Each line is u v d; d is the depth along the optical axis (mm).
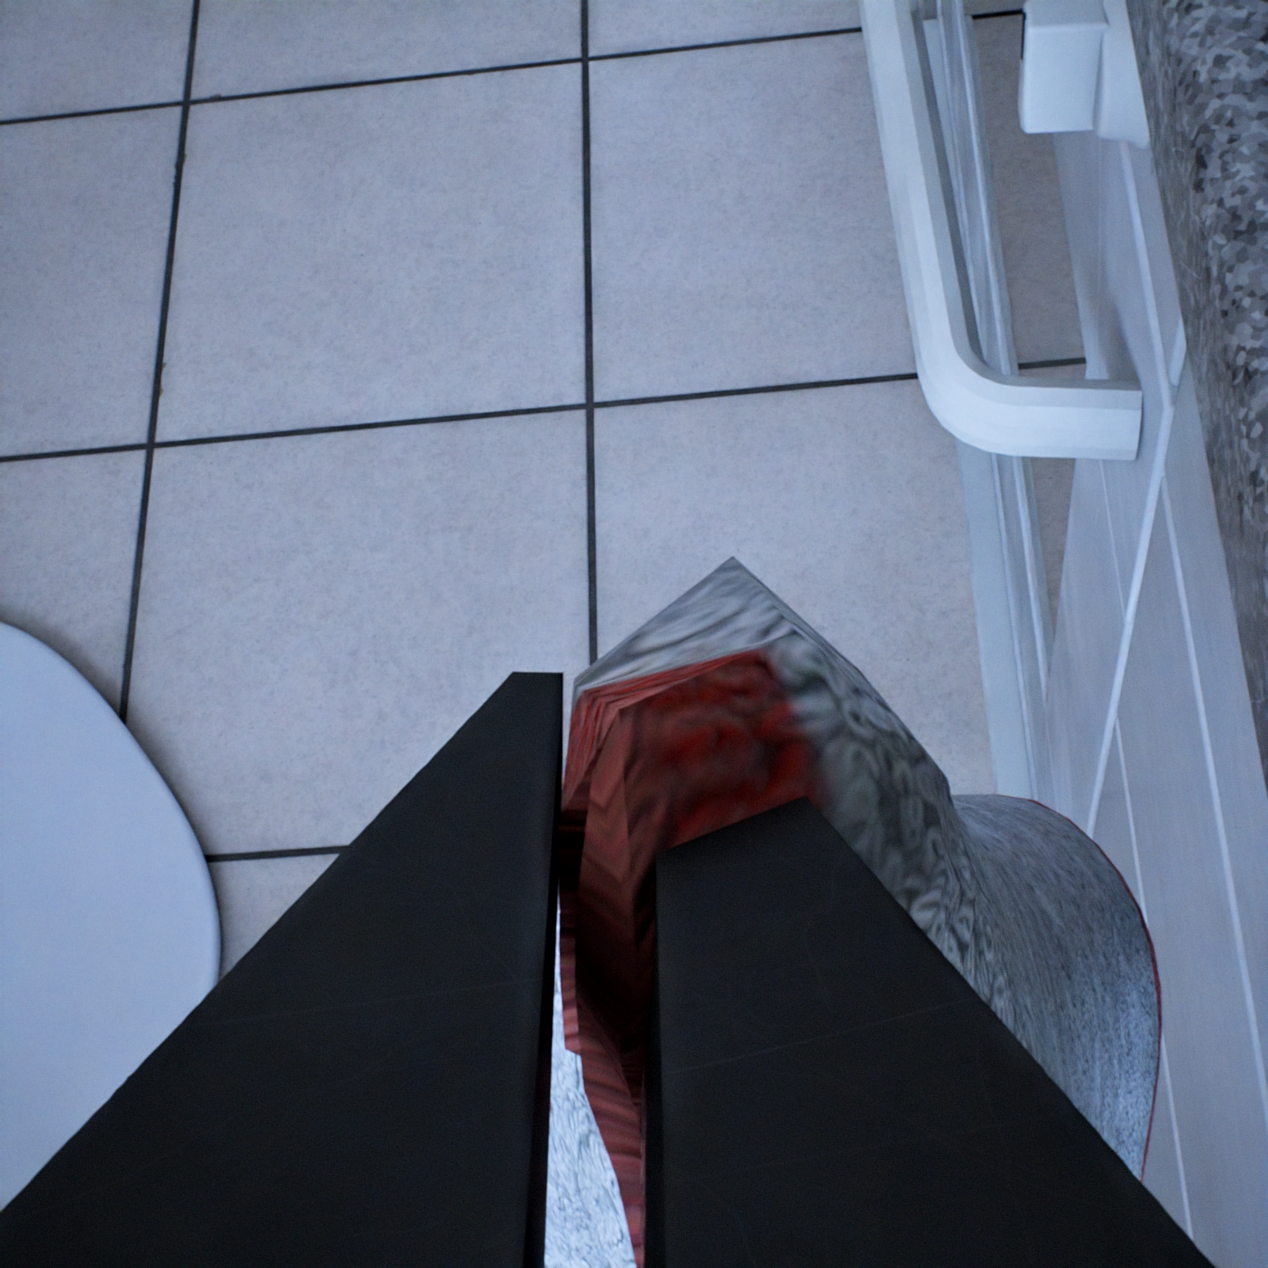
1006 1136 66
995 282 962
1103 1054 260
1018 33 1030
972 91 1081
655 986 79
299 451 1352
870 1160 65
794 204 1393
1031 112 467
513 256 1404
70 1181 63
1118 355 555
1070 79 457
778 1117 67
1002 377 526
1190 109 320
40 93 1531
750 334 1349
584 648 1257
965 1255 61
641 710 82
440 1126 66
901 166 564
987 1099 68
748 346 1345
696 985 74
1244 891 431
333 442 1351
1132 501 551
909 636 1233
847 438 1303
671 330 1358
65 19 1563
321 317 1400
